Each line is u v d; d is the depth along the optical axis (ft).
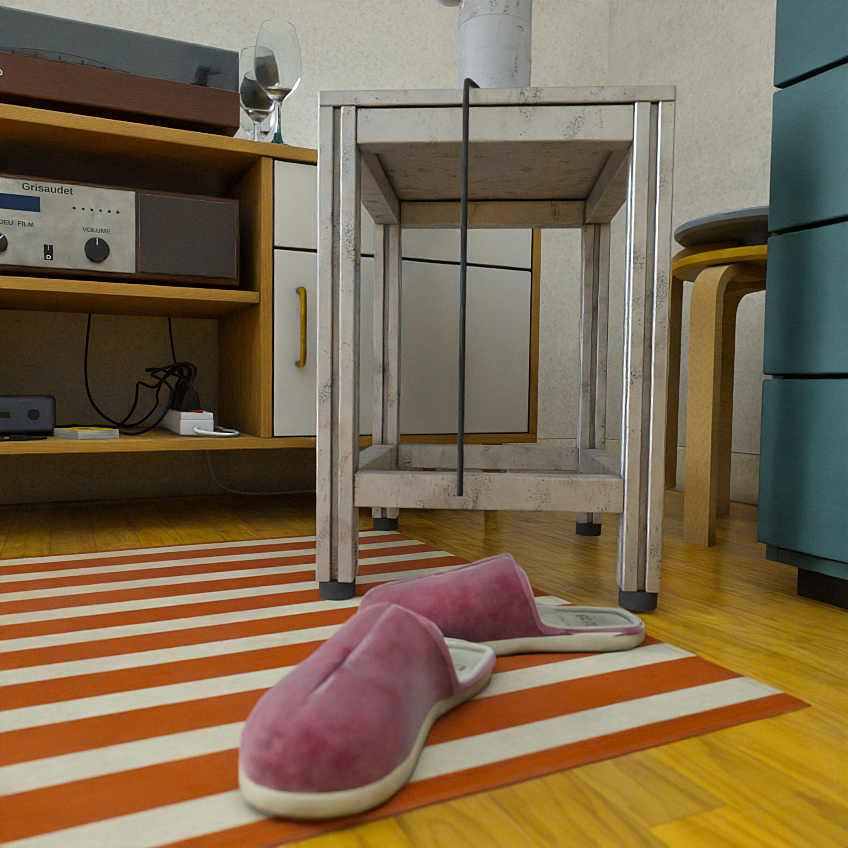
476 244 4.599
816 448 2.693
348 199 2.659
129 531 4.047
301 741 1.351
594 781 1.537
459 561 3.387
